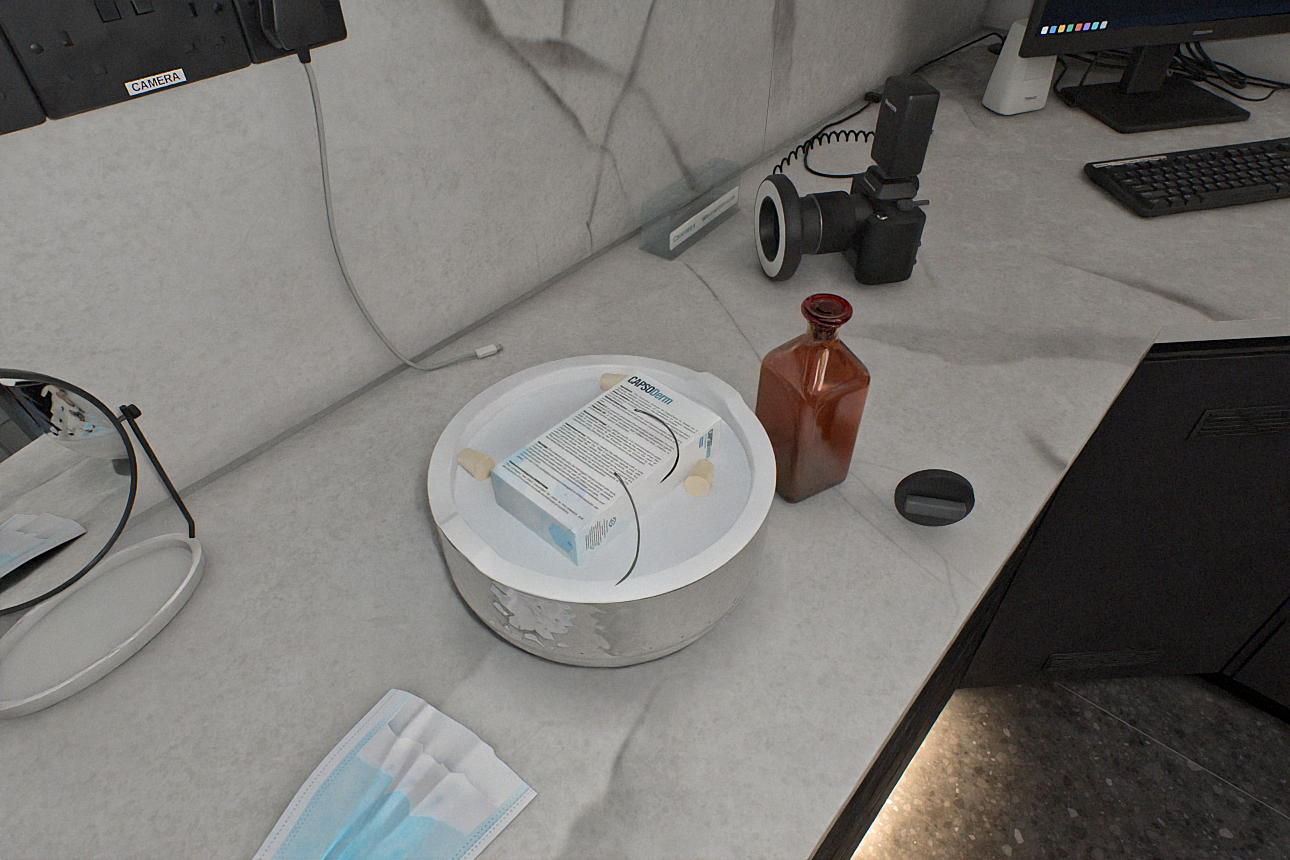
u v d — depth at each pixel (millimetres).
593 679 610
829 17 1243
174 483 740
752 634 638
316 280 758
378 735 569
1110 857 1421
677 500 582
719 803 543
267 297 727
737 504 579
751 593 667
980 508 735
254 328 731
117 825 537
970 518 726
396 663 621
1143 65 1382
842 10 1263
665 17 963
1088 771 1530
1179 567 1316
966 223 1119
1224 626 1452
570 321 953
